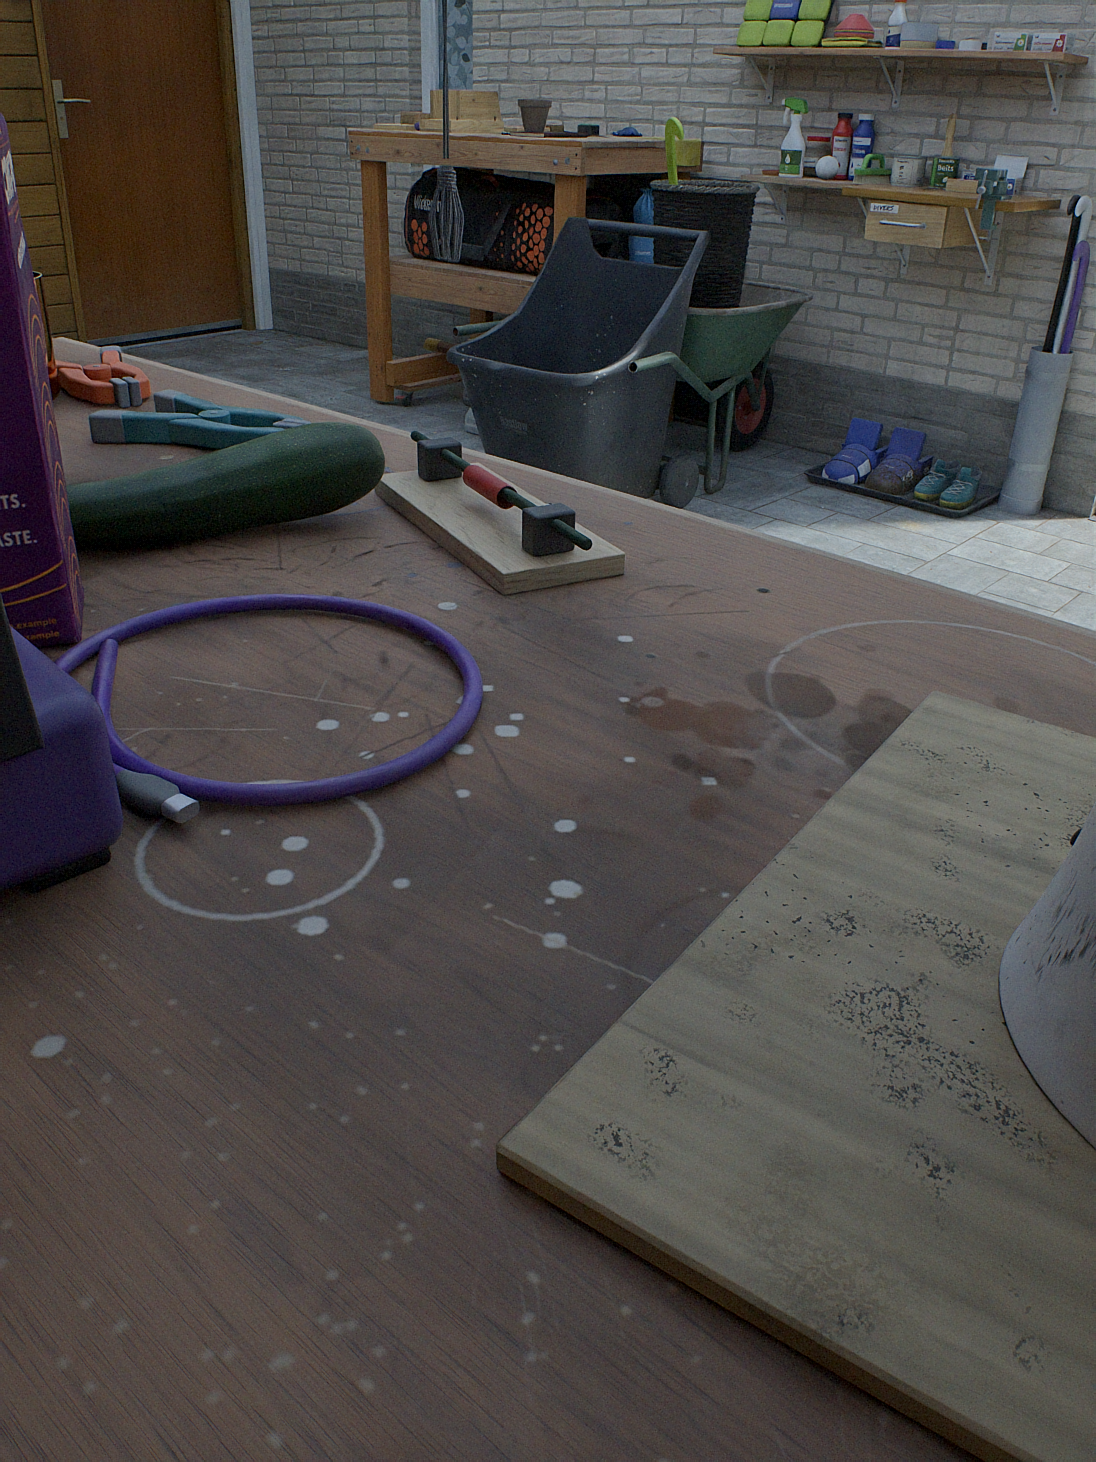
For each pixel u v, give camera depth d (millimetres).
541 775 420
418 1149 270
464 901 354
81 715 334
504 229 4038
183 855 371
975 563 3213
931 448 3883
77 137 5062
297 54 5253
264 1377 219
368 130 4119
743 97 3889
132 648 506
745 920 334
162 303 5649
